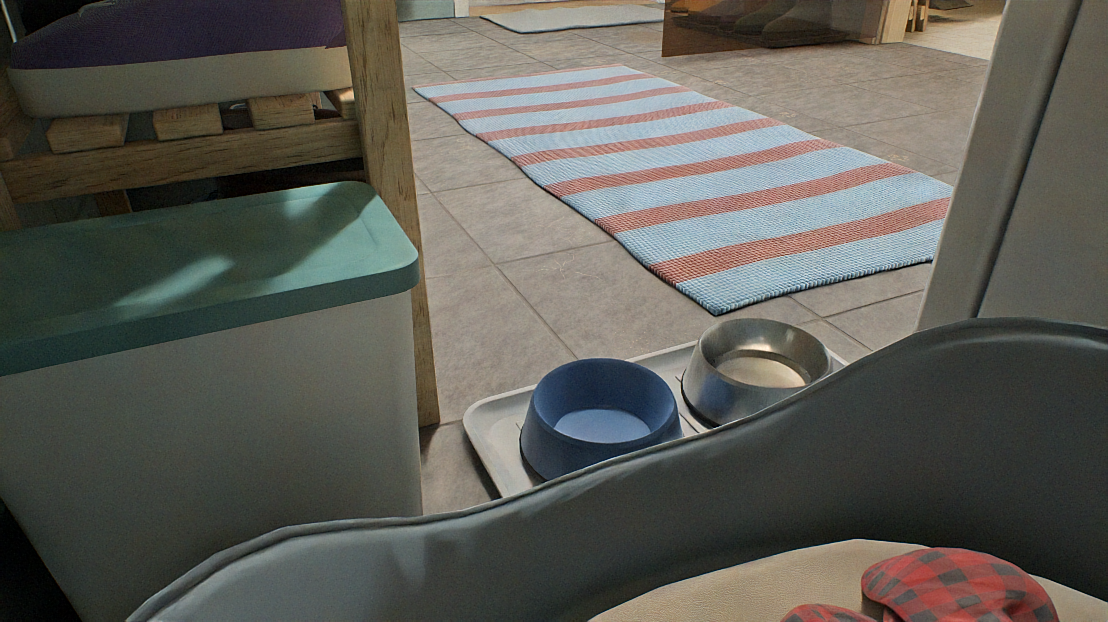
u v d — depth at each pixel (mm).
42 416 382
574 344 824
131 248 449
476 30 2682
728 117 1609
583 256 1022
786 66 2112
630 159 1373
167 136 512
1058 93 532
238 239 459
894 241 1039
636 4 3253
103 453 407
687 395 714
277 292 398
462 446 674
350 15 507
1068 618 442
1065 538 511
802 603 455
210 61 528
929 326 681
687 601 458
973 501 531
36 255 441
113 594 457
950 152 1417
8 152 477
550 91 1840
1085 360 473
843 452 536
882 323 861
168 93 523
